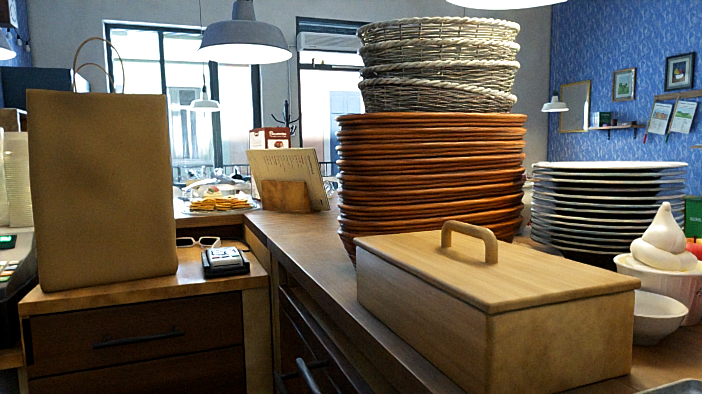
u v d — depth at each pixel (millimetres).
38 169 896
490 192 740
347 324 552
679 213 718
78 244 949
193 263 1153
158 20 4818
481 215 723
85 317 914
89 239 957
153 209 1014
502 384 337
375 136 650
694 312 485
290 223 1225
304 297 898
